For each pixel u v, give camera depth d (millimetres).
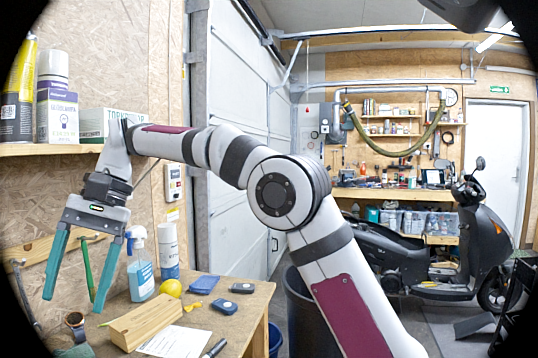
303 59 3478
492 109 3001
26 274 458
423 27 1894
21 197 460
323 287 212
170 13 915
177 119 1014
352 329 203
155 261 900
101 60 648
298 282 1431
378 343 193
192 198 1216
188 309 660
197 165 281
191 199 1208
